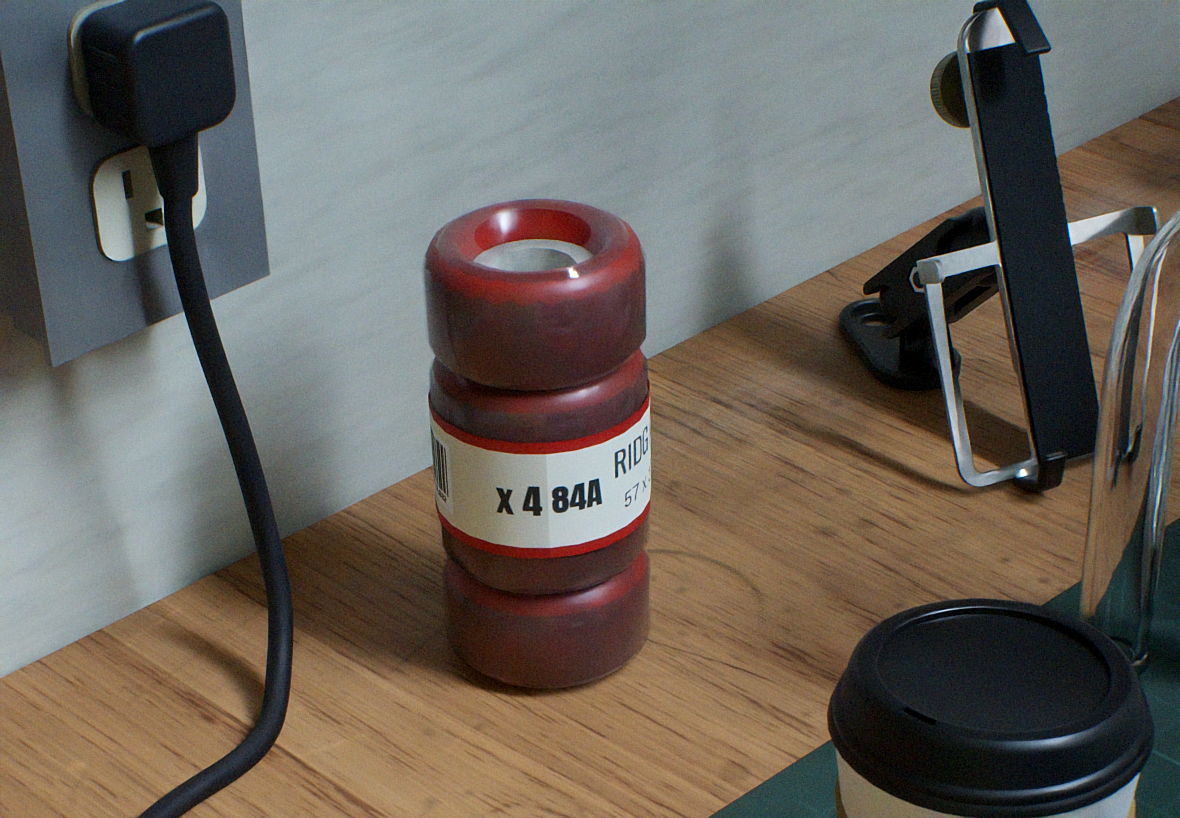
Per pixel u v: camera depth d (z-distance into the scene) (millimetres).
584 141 826
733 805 681
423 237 795
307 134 747
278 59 728
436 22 763
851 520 797
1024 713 532
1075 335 805
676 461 831
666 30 831
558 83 807
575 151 825
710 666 738
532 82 800
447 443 694
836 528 794
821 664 736
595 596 714
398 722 723
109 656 755
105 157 648
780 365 879
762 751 704
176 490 769
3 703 739
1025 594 760
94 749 719
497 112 795
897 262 836
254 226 691
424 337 814
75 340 666
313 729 722
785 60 876
